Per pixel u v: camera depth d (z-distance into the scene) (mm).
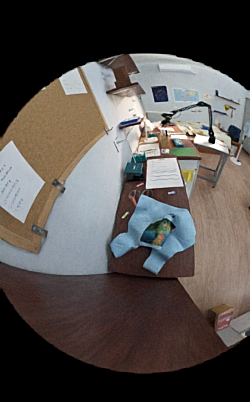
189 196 1172
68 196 230
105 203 431
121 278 302
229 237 948
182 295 149
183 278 890
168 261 353
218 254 903
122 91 299
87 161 295
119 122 501
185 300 122
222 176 1394
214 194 1272
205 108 1296
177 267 334
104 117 329
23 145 53
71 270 209
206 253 954
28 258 91
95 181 355
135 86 243
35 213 122
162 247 354
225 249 900
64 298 69
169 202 474
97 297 114
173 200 475
